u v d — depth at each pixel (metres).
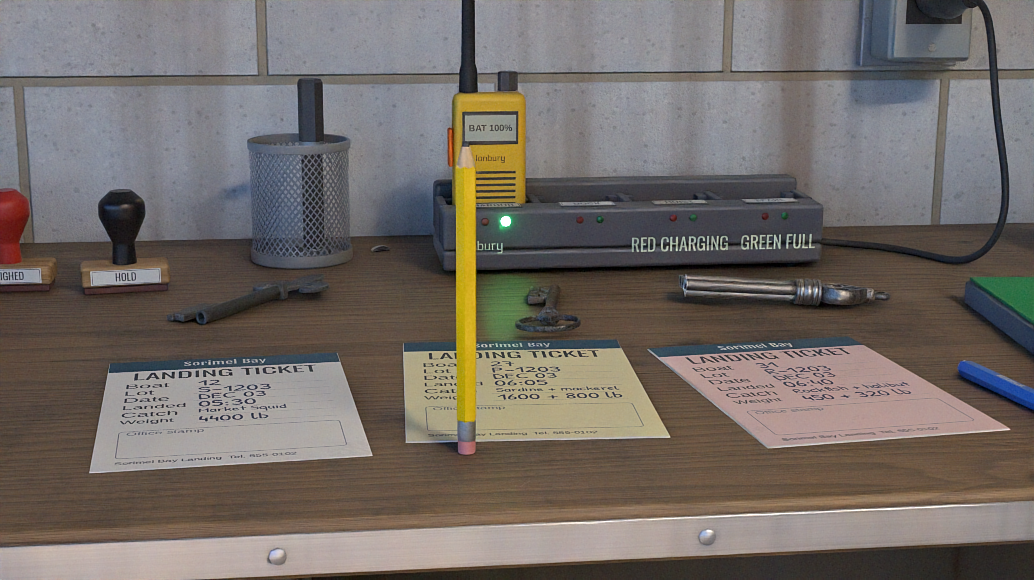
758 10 1.368
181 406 0.869
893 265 1.250
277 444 0.806
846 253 1.296
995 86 1.213
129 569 0.698
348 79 1.336
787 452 0.800
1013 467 0.779
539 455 0.794
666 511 0.728
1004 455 0.797
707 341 1.016
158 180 1.335
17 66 1.298
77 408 0.869
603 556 0.727
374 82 1.339
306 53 1.326
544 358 0.970
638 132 1.379
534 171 1.375
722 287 1.105
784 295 1.110
